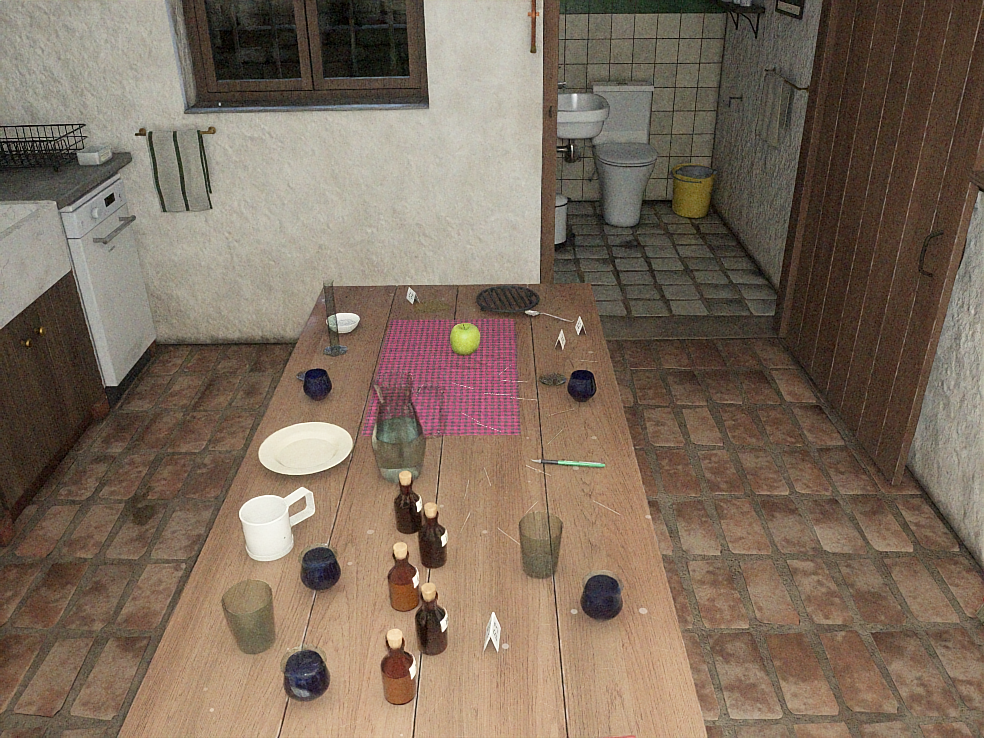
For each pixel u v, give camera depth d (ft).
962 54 7.642
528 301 7.796
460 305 7.734
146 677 3.956
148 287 12.287
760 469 9.654
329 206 11.695
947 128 7.945
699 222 17.439
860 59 9.677
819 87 10.879
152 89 10.927
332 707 3.797
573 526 4.913
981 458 8.119
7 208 9.297
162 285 12.272
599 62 17.381
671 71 17.459
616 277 14.861
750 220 15.633
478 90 10.931
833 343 10.697
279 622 4.267
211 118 11.110
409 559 4.679
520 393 6.294
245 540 4.695
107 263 10.618
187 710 3.786
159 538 8.715
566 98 14.329
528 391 6.319
